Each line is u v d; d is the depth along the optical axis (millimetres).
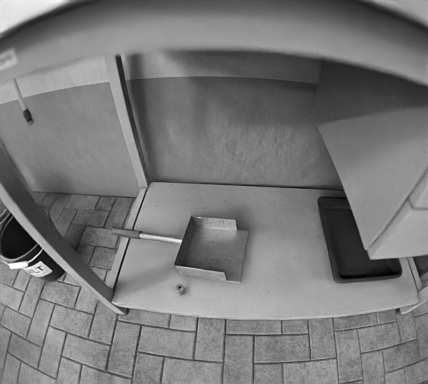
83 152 956
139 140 851
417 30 115
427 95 207
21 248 784
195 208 904
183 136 883
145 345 688
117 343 682
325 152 892
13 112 784
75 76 696
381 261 725
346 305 633
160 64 680
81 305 764
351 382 575
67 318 719
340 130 482
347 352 654
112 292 654
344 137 463
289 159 932
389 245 313
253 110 788
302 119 797
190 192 962
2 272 802
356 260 736
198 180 1048
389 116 298
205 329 738
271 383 606
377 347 647
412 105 240
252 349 690
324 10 124
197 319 768
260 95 745
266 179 1020
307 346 686
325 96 563
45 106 778
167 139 896
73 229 1009
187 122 837
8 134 872
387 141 308
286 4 125
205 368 645
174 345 695
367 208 367
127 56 656
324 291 671
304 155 912
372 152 353
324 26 132
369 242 351
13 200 294
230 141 889
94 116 822
